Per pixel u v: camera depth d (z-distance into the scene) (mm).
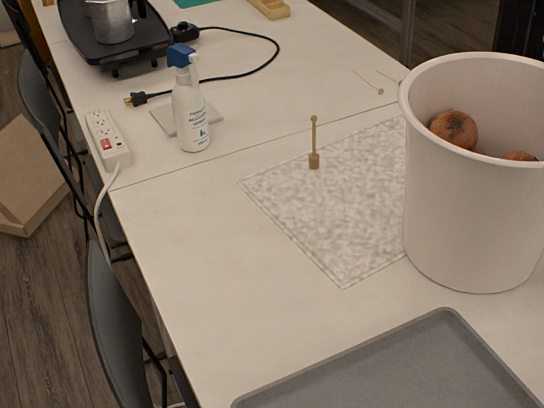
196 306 882
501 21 1649
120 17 1452
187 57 1055
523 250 804
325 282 906
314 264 937
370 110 1282
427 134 724
